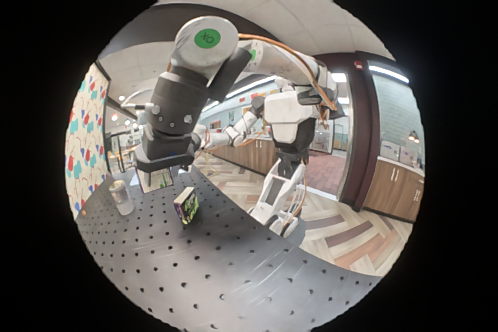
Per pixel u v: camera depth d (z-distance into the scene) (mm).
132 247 107
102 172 343
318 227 951
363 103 755
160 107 98
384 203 568
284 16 380
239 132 668
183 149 183
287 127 485
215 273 126
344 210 1077
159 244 157
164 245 160
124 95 1329
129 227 159
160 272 89
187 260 142
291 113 438
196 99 117
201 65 76
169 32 384
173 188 426
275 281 108
